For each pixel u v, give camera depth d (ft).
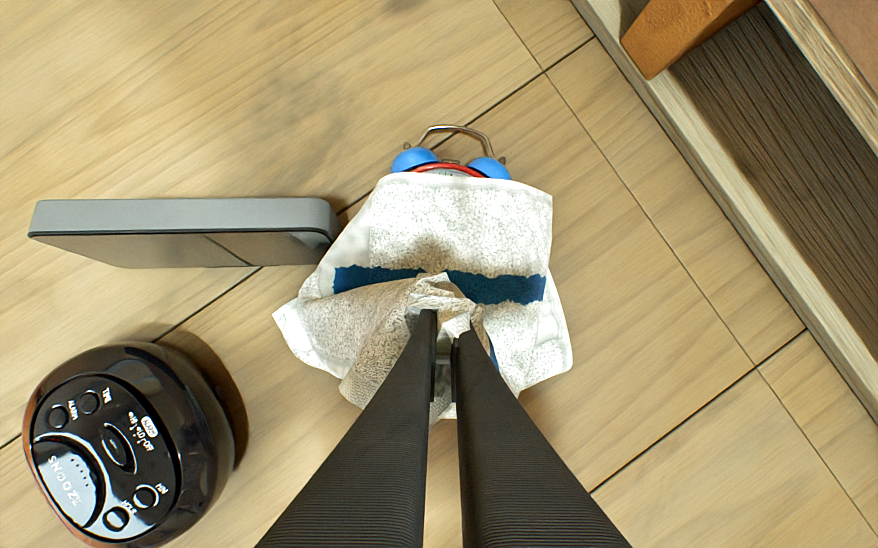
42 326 0.881
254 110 0.912
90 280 0.888
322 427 0.894
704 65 0.896
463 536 0.185
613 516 0.908
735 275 0.936
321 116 0.916
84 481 0.692
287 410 0.892
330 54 0.922
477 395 0.220
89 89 0.901
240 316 0.896
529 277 0.769
